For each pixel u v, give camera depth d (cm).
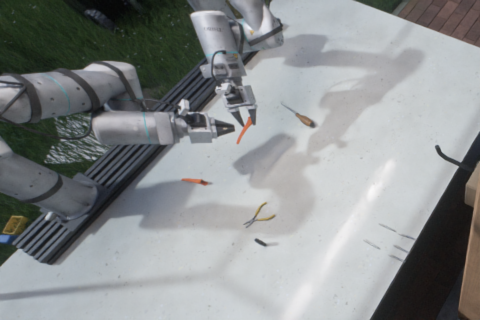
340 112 147.3
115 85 98.7
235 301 117.5
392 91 151.4
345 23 167.4
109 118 97.7
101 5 254.1
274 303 117.2
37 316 116.0
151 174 136.3
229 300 117.7
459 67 156.4
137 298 118.1
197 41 255.8
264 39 114.0
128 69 101.5
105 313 116.3
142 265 122.4
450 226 207.1
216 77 110.3
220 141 142.0
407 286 193.6
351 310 116.3
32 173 108.9
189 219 129.0
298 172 136.3
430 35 164.1
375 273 121.0
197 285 119.7
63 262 123.0
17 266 122.5
